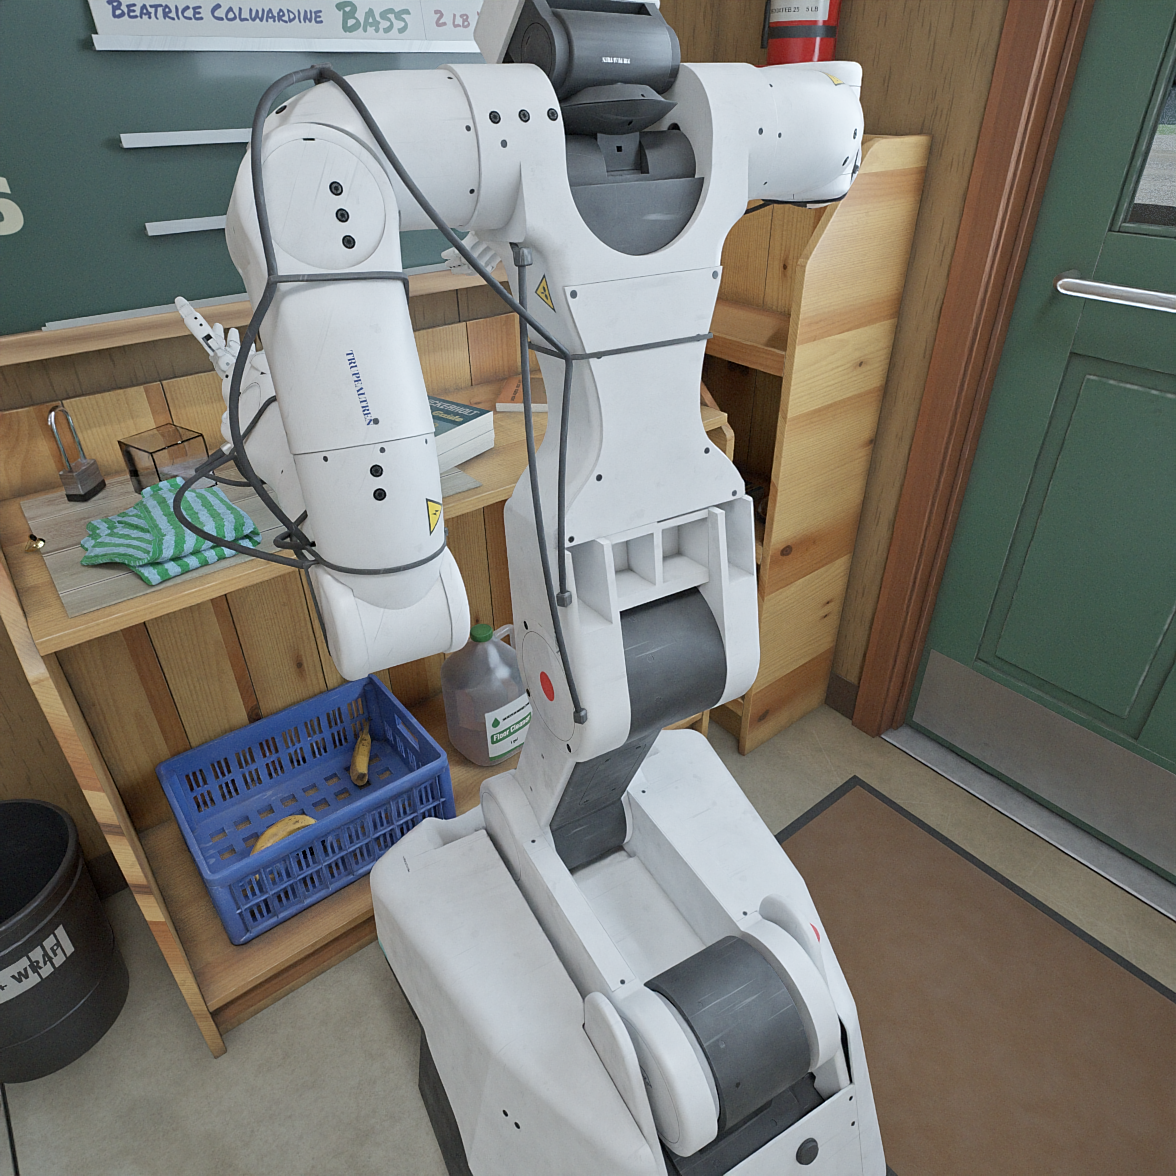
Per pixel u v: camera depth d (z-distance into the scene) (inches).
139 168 40.85
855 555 66.36
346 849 51.16
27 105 37.24
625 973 34.16
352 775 58.54
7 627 33.11
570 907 36.89
